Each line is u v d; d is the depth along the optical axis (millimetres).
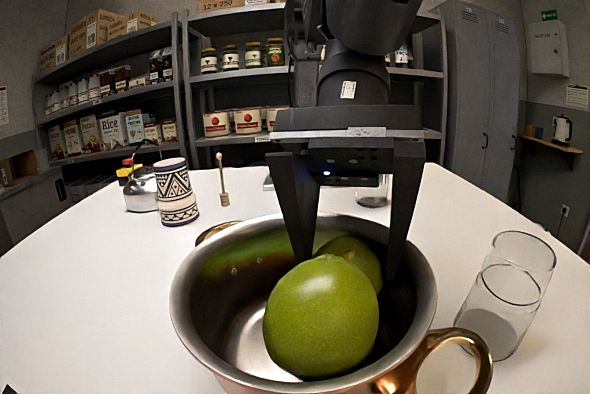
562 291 183
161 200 412
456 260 295
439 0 1412
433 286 134
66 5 1213
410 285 164
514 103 1249
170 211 413
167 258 330
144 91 1210
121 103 1580
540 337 144
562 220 1329
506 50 1128
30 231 939
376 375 85
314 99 540
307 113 165
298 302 107
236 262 222
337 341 97
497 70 1181
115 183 720
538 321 162
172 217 418
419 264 160
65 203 1305
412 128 139
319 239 245
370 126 147
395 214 152
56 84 1407
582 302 151
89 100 1270
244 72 1209
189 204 432
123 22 1124
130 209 486
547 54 1155
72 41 1085
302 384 86
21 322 147
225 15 1111
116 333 189
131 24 1132
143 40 1210
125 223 436
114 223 435
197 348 101
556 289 191
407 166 137
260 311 237
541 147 1563
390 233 158
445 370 153
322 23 166
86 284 252
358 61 169
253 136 1325
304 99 537
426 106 1654
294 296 111
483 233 348
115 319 207
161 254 339
